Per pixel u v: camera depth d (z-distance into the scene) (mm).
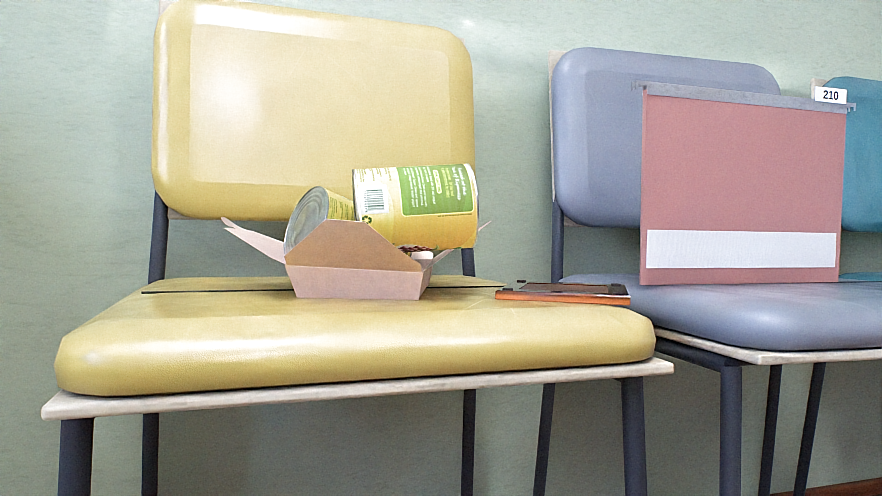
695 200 740
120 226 842
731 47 1153
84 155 825
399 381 421
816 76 1220
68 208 822
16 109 799
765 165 770
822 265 806
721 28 1144
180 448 875
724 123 748
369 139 825
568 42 1046
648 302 690
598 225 948
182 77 755
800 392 1234
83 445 389
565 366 465
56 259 819
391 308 477
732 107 750
